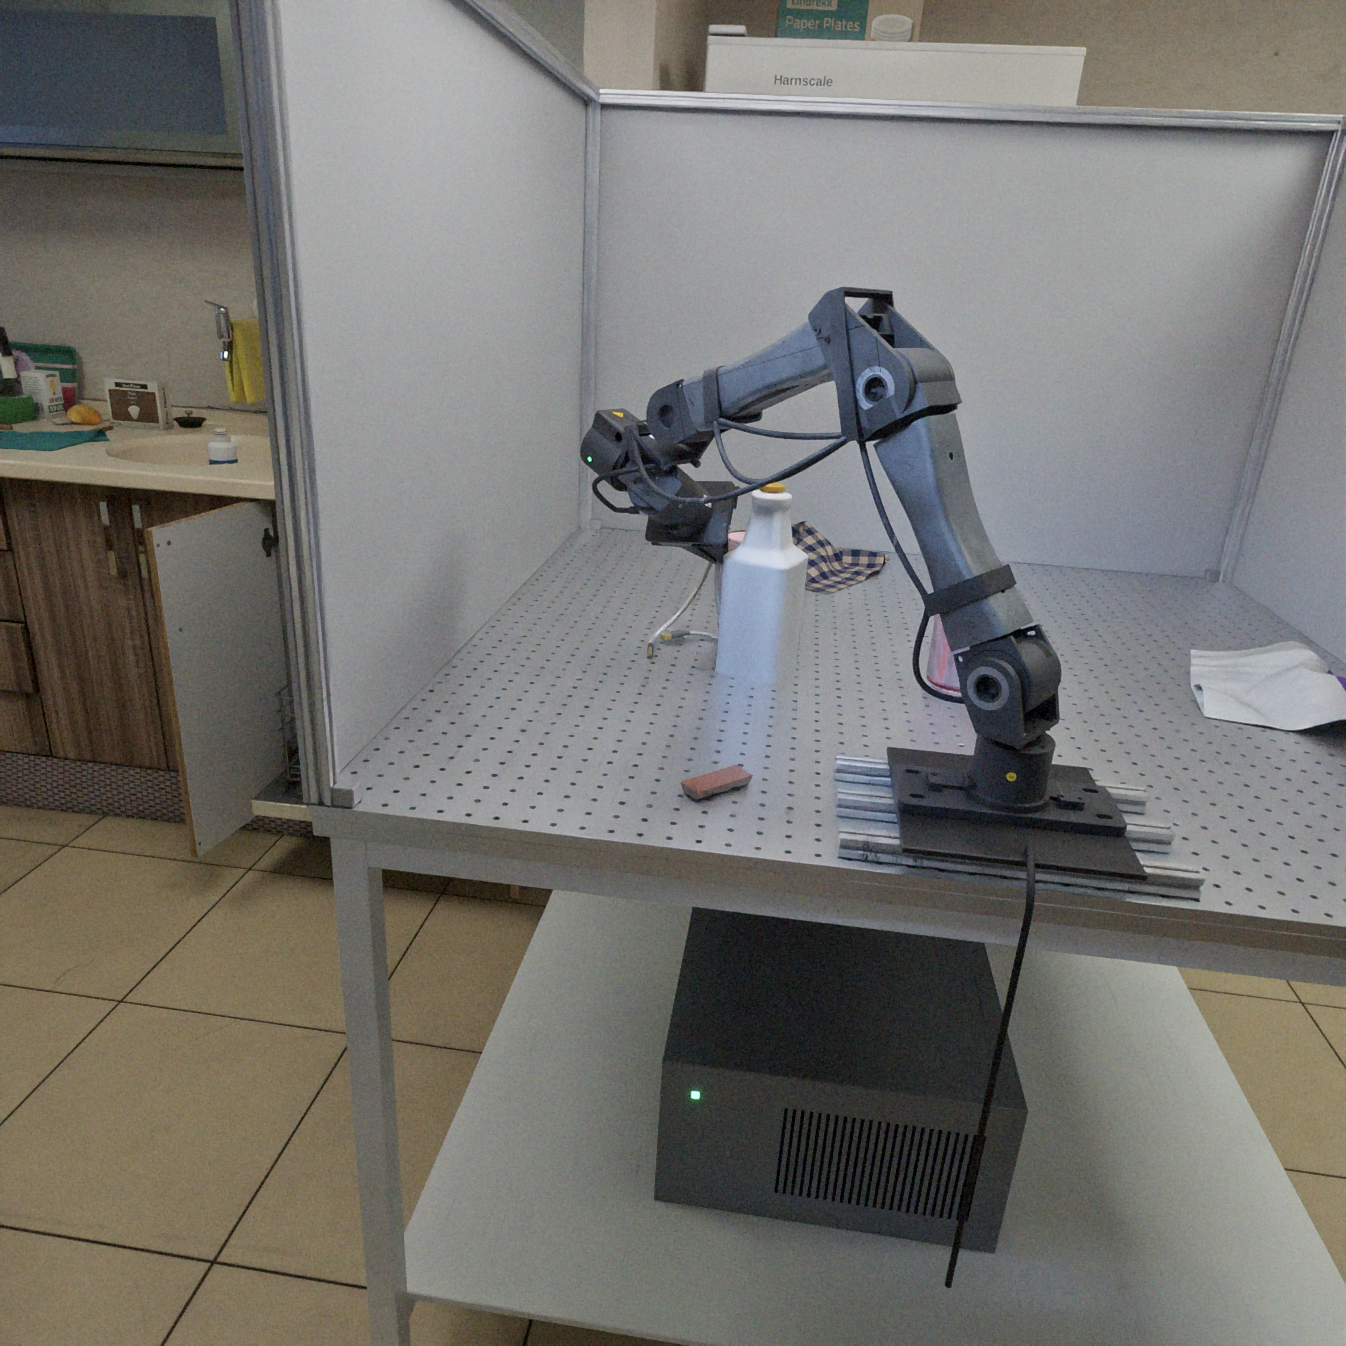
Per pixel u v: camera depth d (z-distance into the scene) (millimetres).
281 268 706
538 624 1336
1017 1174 1335
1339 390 1443
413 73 932
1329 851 884
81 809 2482
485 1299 1135
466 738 1002
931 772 905
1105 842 825
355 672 933
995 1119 1151
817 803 915
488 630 1304
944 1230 1221
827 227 1632
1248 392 1637
